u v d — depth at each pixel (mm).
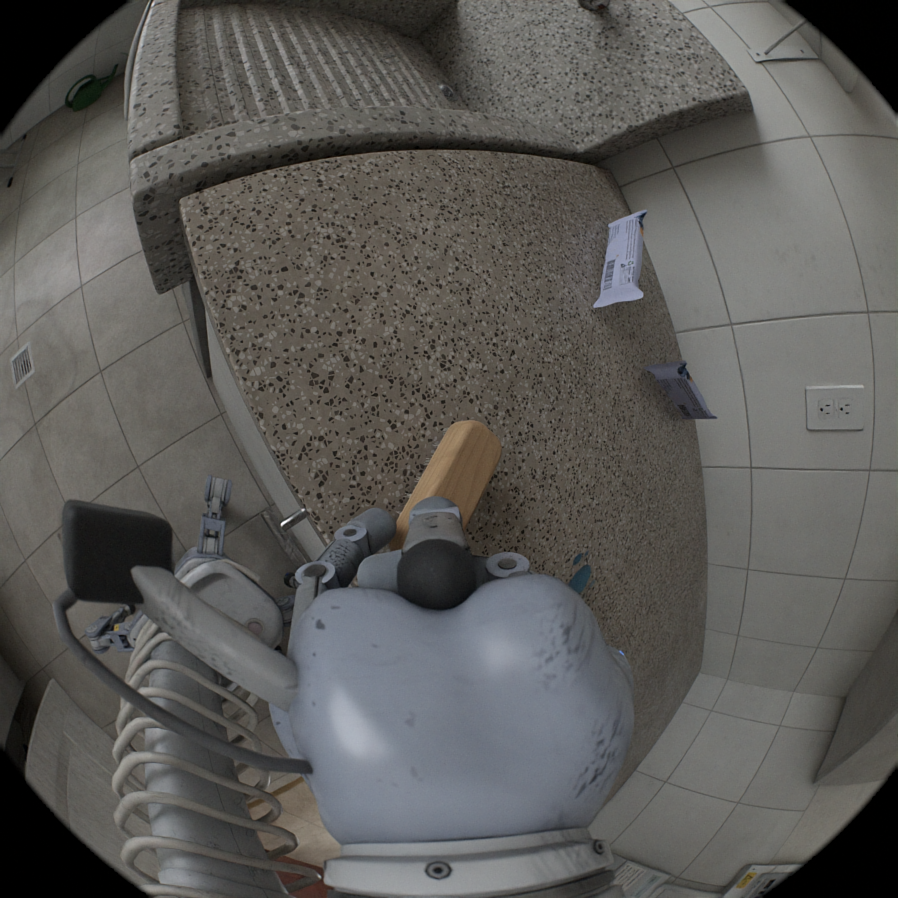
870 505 299
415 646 62
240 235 169
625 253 340
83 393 628
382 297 225
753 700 581
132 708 272
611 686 60
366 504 220
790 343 358
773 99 156
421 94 344
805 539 435
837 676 367
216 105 156
